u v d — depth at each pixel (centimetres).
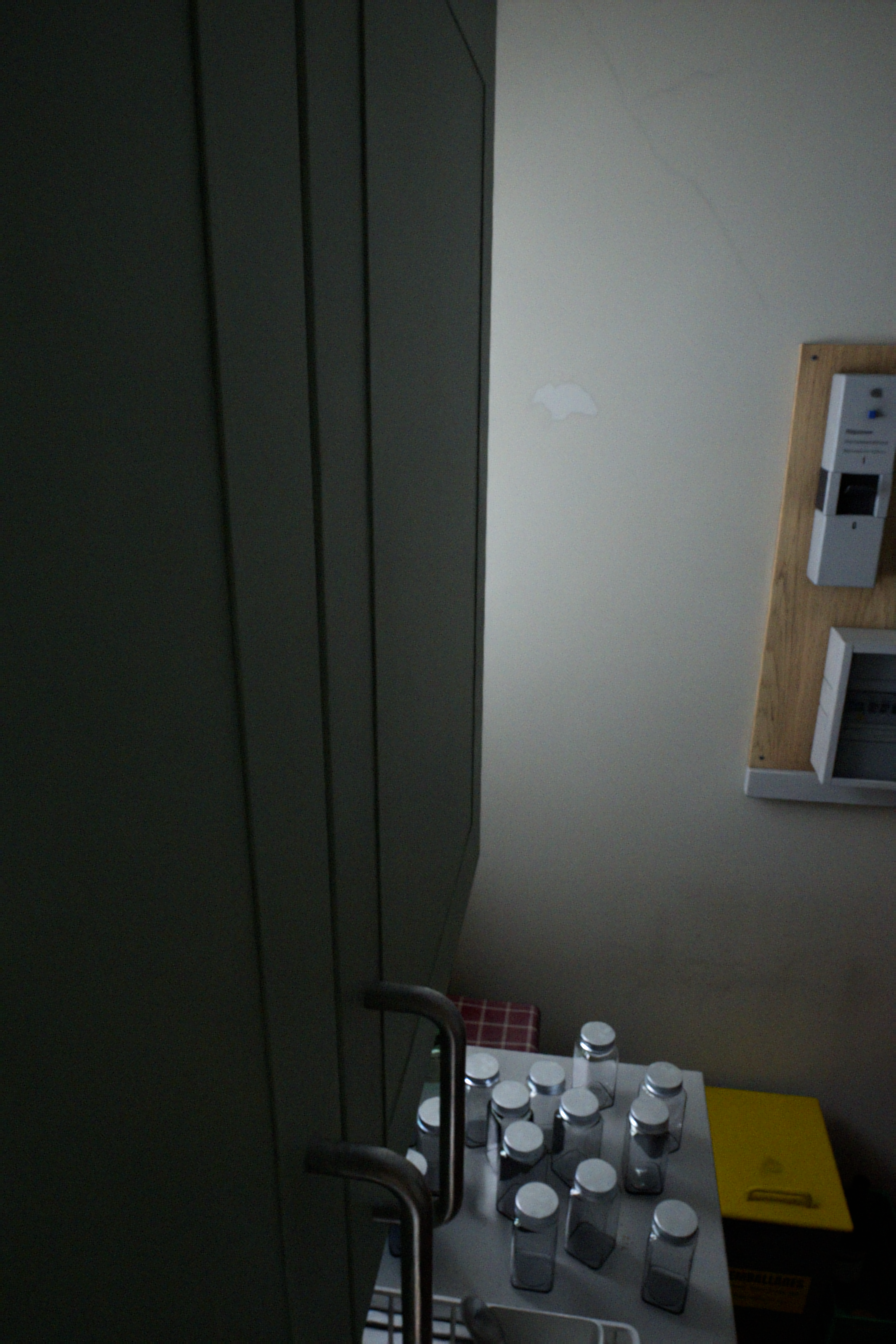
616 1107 118.5
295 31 20.3
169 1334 17.2
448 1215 36.1
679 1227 89.5
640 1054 183.5
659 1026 180.5
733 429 141.0
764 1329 162.3
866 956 168.0
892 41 120.6
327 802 27.0
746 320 135.5
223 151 16.6
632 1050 183.5
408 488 35.5
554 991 181.6
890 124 124.0
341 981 29.5
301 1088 25.5
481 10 46.6
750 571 147.9
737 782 160.5
